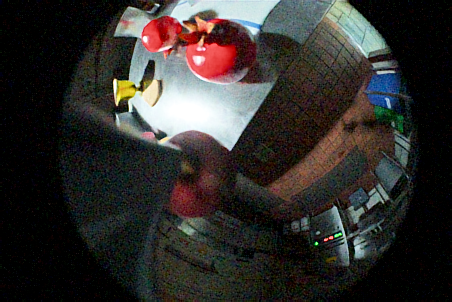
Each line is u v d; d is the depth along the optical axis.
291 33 0.059
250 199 1.743
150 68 0.146
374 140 0.427
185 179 0.063
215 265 1.042
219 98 0.149
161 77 0.155
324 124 0.752
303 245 1.279
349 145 0.689
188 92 0.159
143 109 0.237
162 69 0.143
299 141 0.950
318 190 1.149
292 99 0.776
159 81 0.158
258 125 1.028
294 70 0.623
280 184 1.331
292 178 1.211
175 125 0.213
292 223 1.796
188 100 0.168
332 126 0.718
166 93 0.174
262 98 0.129
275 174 1.270
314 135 0.851
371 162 0.537
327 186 1.058
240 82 0.126
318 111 0.723
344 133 0.674
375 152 0.452
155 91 0.162
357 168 0.715
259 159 1.239
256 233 2.131
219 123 0.173
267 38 0.077
